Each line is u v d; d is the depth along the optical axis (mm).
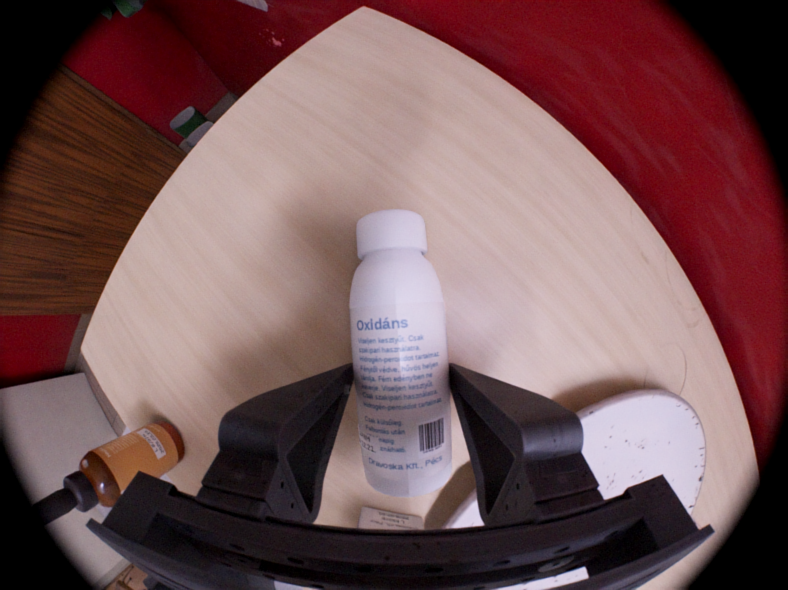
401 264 123
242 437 66
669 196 143
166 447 148
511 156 163
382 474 117
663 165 130
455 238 164
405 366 117
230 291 168
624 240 160
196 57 651
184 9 361
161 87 635
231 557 50
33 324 641
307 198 167
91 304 929
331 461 165
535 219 162
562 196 162
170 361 170
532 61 148
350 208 166
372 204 166
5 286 435
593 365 160
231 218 169
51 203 503
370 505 164
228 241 169
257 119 169
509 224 163
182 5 343
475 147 164
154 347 170
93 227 740
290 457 97
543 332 161
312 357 166
